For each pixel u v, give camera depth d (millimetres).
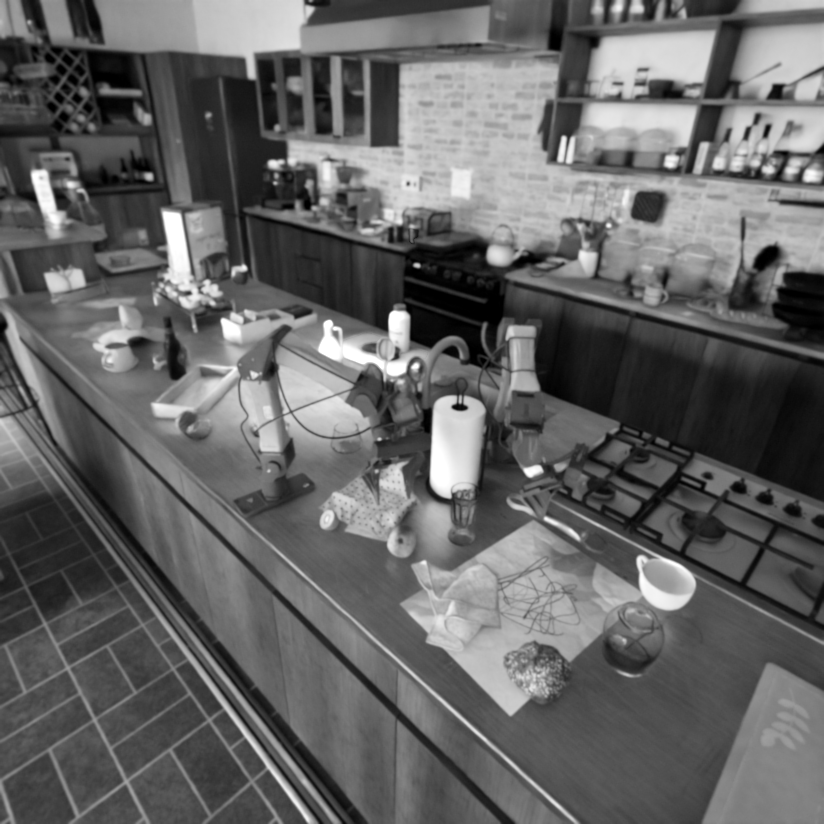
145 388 1891
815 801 794
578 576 1174
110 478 2352
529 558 1217
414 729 1101
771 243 2908
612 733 879
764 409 2664
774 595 1135
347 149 4914
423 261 3888
